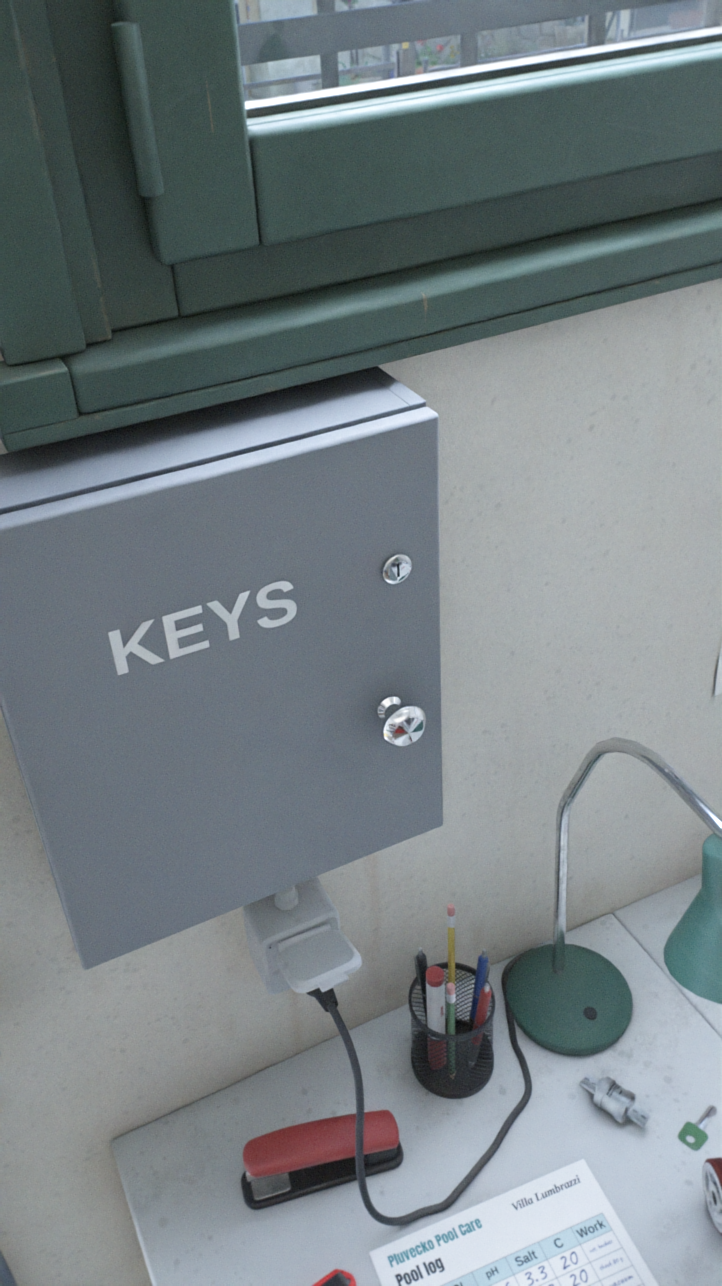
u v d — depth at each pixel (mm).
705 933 780
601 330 799
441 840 1025
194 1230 962
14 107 551
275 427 662
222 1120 1043
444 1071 1066
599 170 712
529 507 857
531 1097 1042
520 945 1173
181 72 576
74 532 601
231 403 696
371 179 649
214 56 579
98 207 613
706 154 743
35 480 622
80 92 581
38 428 621
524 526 866
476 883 1083
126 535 615
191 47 572
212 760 730
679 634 1019
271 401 695
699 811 795
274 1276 926
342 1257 935
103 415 633
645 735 1077
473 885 1082
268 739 742
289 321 655
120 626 644
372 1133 973
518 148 680
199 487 620
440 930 1097
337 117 625
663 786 1135
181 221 614
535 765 1028
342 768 788
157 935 793
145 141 577
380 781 812
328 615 708
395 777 817
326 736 764
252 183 621
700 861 1242
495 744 987
